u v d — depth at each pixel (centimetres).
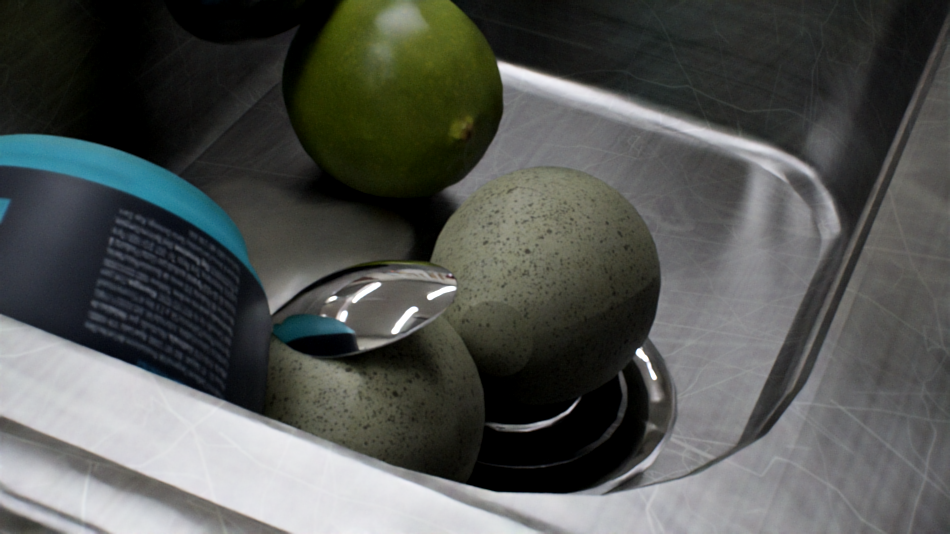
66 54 45.4
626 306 41.9
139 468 24.4
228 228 35.3
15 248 31.5
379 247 49.6
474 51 48.8
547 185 42.6
